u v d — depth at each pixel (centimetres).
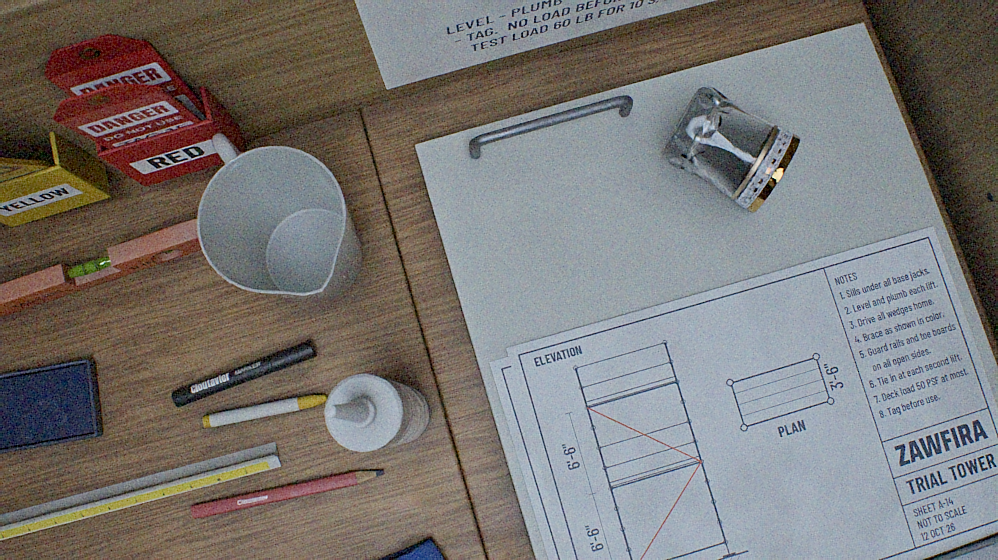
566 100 78.8
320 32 62.5
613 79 79.1
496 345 72.8
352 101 76.5
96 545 72.0
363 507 72.6
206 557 71.8
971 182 73.0
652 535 69.9
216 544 72.0
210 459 73.3
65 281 72.1
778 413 71.6
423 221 76.9
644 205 74.9
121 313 75.5
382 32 65.4
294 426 73.8
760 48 79.7
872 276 73.6
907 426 71.3
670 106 76.5
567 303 73.4
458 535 72.2
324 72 69.2
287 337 75.1
